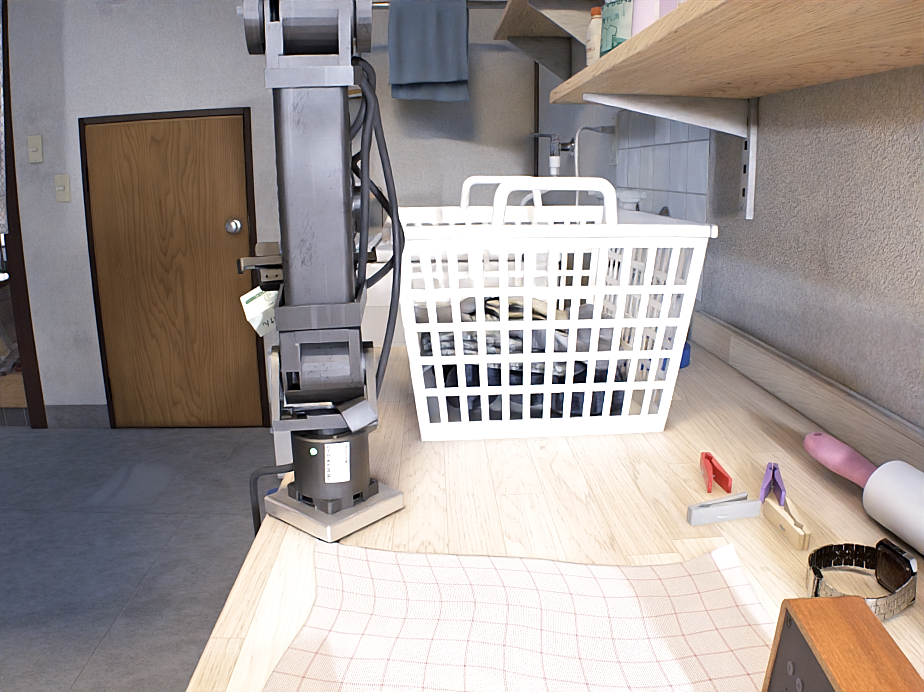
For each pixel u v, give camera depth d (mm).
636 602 447
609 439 736
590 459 685
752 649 393
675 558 502
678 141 1234
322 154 486
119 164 2920
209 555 2125
